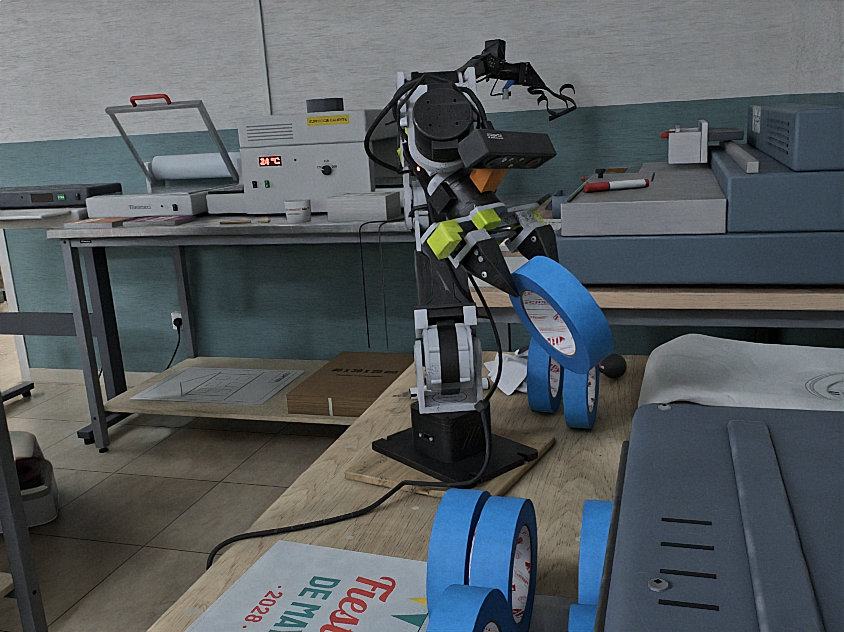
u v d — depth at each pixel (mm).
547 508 893
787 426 515
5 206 3380
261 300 3726
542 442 1042
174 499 2781
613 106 3073
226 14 3431
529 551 698
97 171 3810
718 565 367
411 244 3447
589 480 953
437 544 633
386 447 1035
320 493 963
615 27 3003
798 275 1366
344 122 2812
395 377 3110
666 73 2991
